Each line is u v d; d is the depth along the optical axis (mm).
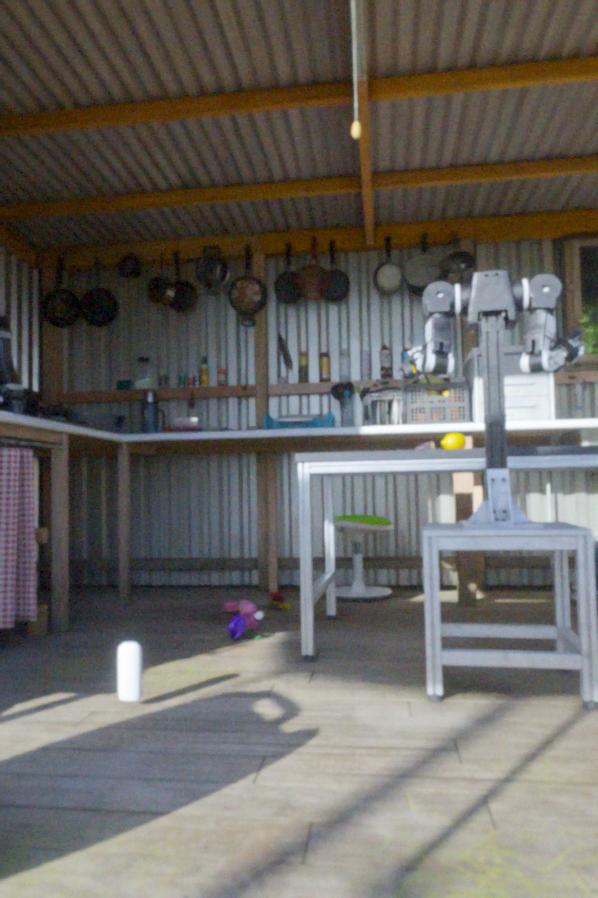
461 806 1263
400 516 3974
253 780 1395
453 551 3936
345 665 2278
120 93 2726
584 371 3828
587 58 2519
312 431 3405
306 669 2238
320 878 1038
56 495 2940
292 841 1150
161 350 4248
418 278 3964
